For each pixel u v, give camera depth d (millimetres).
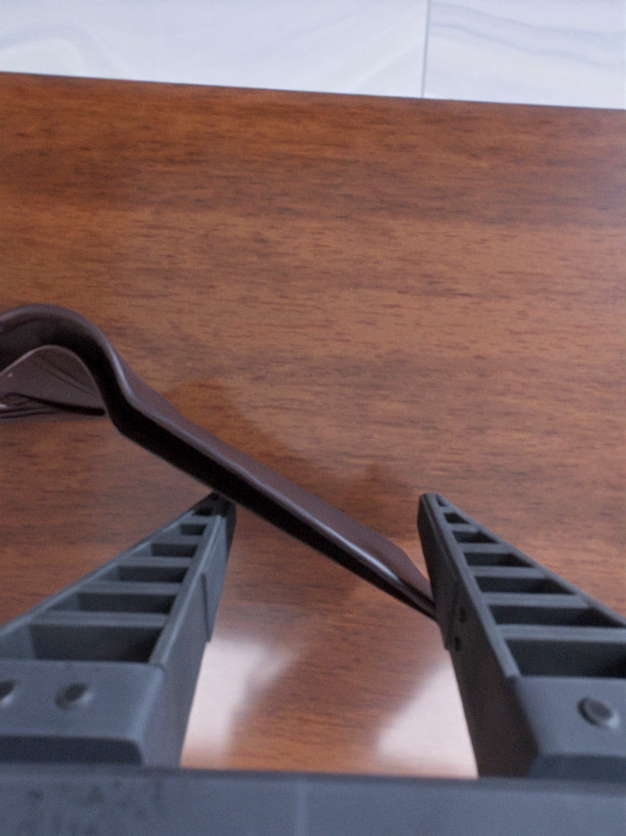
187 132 217
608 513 211
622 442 211
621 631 93
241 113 217
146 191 217
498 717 85
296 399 214
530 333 213
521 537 211
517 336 213
